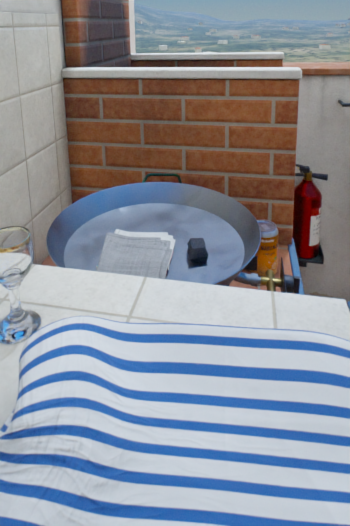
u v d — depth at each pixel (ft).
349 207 5.246
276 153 3.381
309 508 0.804
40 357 0.968
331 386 1.006
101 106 3.624
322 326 1.327
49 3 3.451
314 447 0.913
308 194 4.927
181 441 0.935
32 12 3.185
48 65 3.377
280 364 1.054
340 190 5.225
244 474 0.869
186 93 3.436
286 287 2.646
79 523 0.753
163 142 3.571
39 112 3.248
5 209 2.815
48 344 0.999
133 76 3.483
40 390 0.890
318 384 1.009
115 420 0.912
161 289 1.530
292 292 2.656
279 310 1.405
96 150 3.725
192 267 2.418
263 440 0.933
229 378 1.046
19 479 0.780
